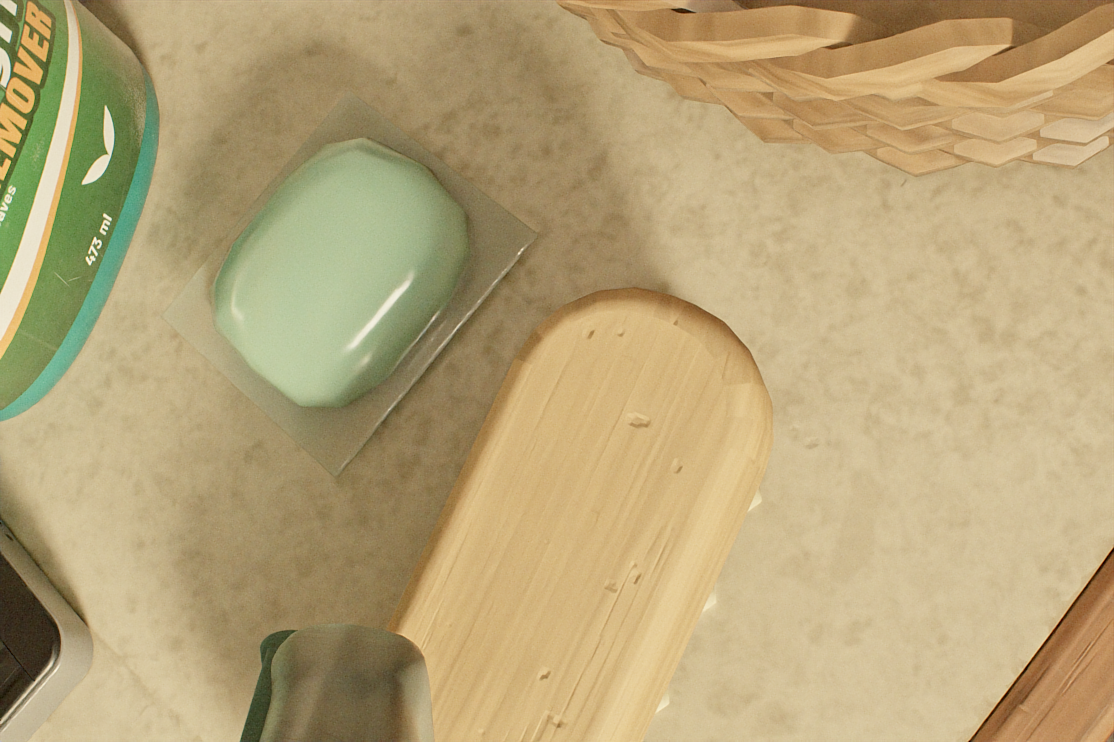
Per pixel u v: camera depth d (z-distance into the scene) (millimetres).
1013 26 199
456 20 296
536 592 222
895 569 250
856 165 269
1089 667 239
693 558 220
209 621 277
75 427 293
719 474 221
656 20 212
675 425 224
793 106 236
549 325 233
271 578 276
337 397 265
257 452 283
